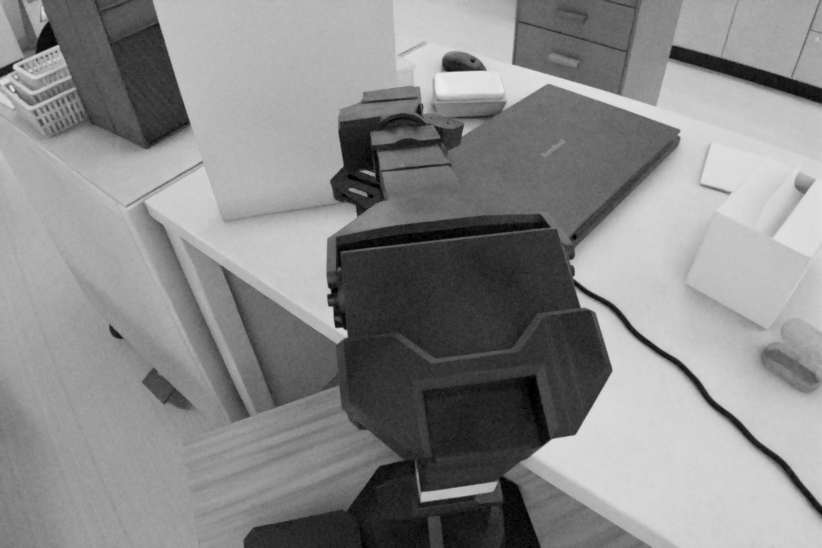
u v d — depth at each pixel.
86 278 1.472
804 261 0.511
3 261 2.132
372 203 0.559
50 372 1.709
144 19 0.822
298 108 0.669
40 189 1.206
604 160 0.780
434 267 0.213
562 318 0.199
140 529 1.335
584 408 0.185
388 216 0.254
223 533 0.576
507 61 3.229
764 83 2.937
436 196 0.270
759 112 2.719
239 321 1.014
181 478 1.437
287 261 0.698
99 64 0.837
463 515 0.463
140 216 0.826
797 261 0.517
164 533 1.327
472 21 3.744
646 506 0.453
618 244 0.693
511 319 0.203
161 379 1.567
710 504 0.450
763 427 0.498
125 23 0.799
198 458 0.642
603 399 0.533
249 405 1.176
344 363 0.192
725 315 0.600
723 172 0.789
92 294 1.571
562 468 0.484
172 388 1.541
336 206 0.776
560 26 2.075
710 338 0.578
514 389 0.206
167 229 0.845
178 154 0.896
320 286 0.664
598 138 0.823
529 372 0.192
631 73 2.027
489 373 0.191
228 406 1.194
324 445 0.650
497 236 0.220
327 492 0.607
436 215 0.251
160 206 0.800
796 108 2.750
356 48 0.630
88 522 1.347
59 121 0.995
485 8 3.936
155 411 1.593
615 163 0.773
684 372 0.547
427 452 0.179
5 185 2.561
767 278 0.552
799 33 2.622
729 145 0.853
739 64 2.970
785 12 2.609
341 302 0.213
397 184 0.303
